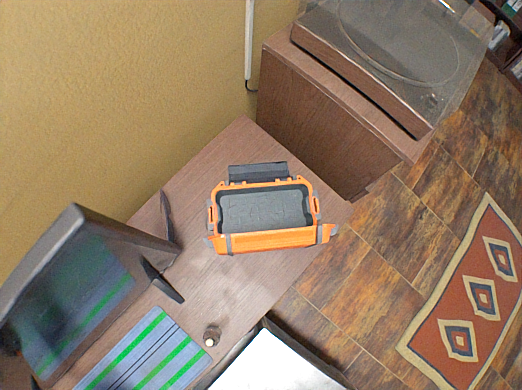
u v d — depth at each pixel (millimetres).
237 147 759
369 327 1178
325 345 1150
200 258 675
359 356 1139
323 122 648
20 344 246
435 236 1312
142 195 828
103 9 310
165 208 643
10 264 484
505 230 1331
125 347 599
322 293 1216
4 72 249
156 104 576
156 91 544
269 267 678
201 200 715
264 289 662
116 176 643
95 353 590
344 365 1126
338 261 1259
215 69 652
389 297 1220
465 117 1541
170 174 885
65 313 311
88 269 288
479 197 1389
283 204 716
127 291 487
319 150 762
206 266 671
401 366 1125
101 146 524
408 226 1320
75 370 570
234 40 617
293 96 656
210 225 655
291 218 707
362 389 1092
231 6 512
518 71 1579
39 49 274
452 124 1515
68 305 304
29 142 361
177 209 705
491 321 1182
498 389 1058
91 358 585
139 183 762
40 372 369
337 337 1162
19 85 283
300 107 671
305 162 884
